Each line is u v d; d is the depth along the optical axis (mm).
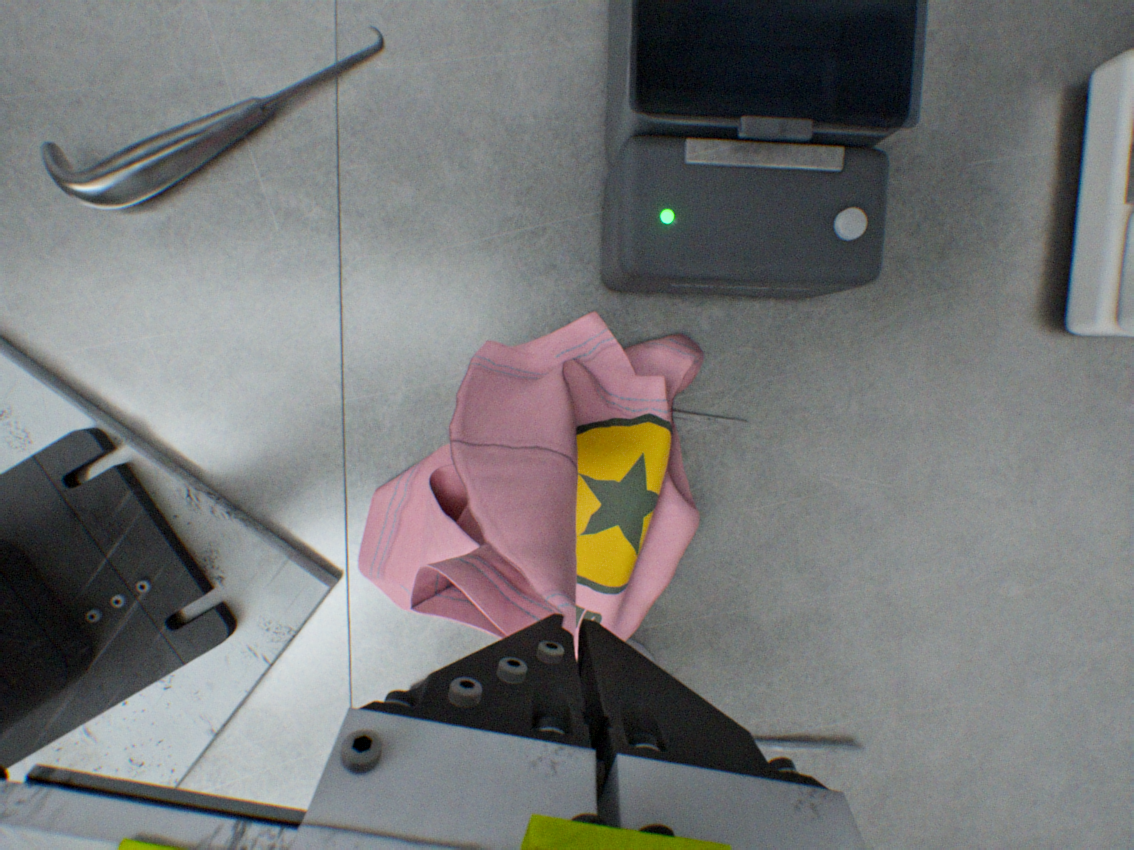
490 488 229
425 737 101
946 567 369
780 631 366
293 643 345
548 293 332
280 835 92
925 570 369
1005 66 335
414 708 109
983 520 367
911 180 339
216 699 333
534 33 315
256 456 331
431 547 291
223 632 319
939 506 364
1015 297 352
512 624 188
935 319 350
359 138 315
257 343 324
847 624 369
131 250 313
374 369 330
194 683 331
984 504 366
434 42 312
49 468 302
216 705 334
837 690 374
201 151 297
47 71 300
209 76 306
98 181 287
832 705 375
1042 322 355
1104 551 376
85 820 87
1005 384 358
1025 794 394
